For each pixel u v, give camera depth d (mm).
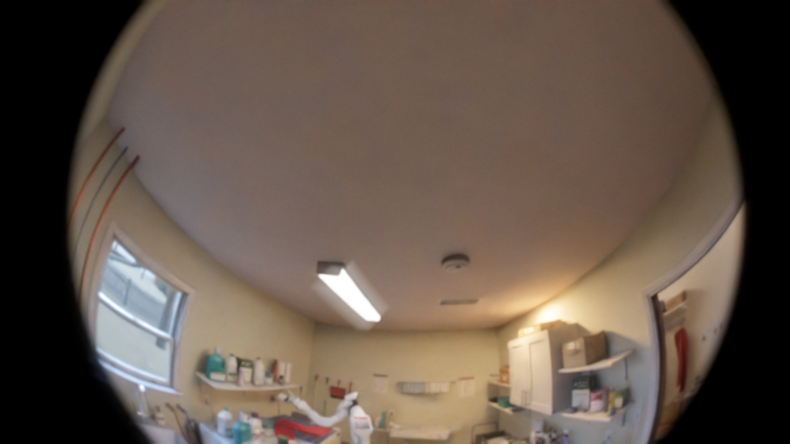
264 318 1846
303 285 1418
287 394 1850
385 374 2562
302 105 394
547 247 845
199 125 383
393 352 2777
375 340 2900
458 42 288
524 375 1318
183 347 704
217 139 435
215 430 455
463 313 1885
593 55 227
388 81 360
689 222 291
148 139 347
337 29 268
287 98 376
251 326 1606
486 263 970
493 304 1633
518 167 510
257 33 239
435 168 536
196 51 208
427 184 582
